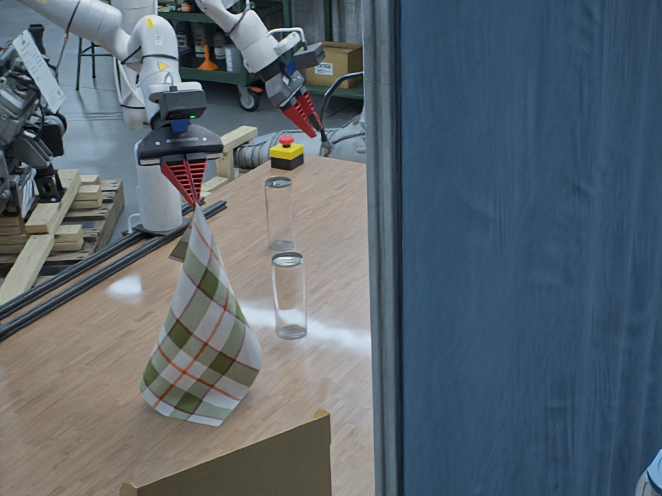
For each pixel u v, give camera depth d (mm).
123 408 1848
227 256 2412
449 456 869
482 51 778
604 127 1105
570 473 1196
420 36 699
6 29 8587
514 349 987
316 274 2308
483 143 811
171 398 1821
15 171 4153
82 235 4217
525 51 870
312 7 6396
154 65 1822
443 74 735
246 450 1225
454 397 853
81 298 2245
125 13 2299
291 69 2174
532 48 885
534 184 950
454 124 761
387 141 702
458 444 878
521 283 970
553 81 940
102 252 2408
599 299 1224
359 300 2188
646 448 1613
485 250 856
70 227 4185
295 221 2584
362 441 1730
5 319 2171
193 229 1731
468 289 835
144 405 1854
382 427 799
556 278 1045
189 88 1760
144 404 1857
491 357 917
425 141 734
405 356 767
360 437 1740
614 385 1334
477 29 762
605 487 1392
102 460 1709
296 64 2145
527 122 907
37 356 2026
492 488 989
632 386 1427
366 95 697
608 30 1044
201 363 1802
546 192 978
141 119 2381
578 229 1065
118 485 1647
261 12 6156
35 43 4273
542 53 907
